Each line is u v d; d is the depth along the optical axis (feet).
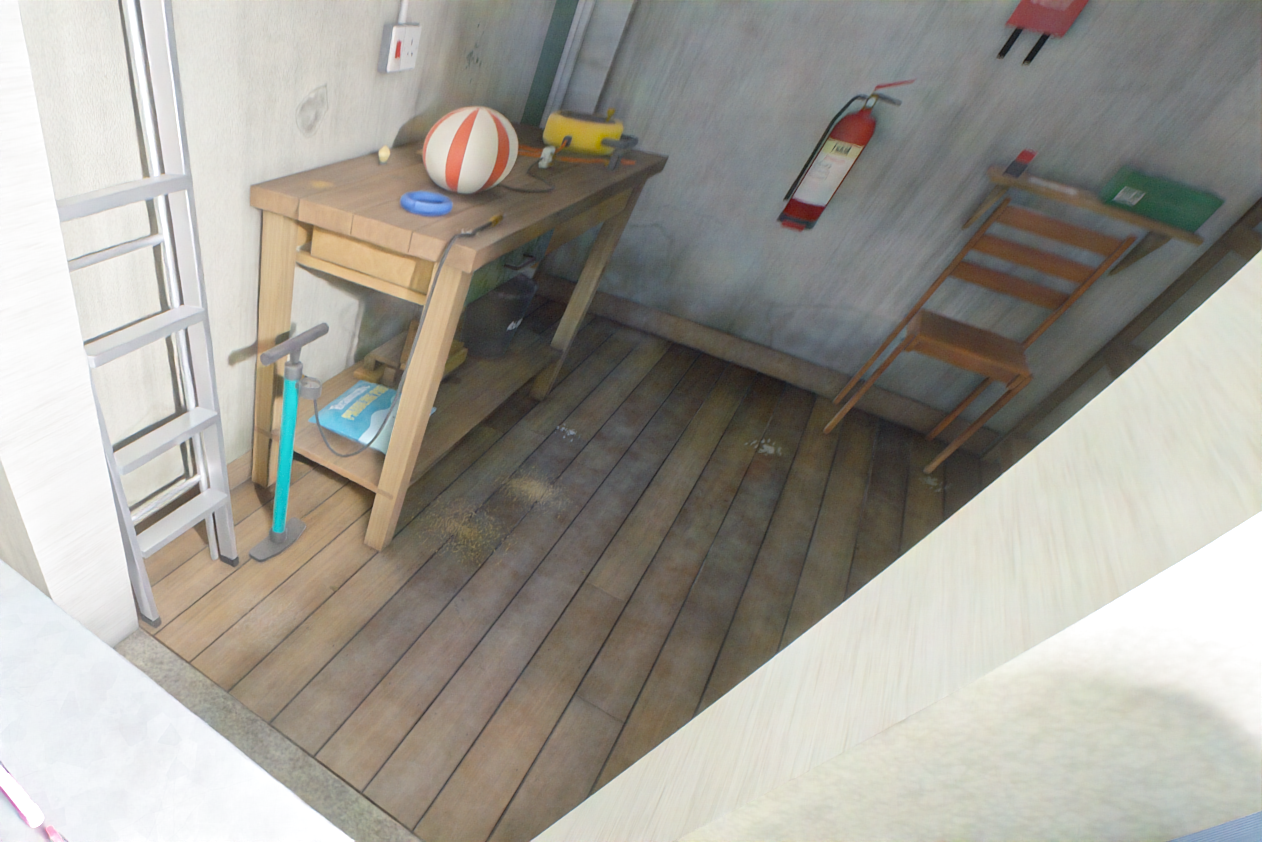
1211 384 0.773
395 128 5.199
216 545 5.664
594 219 5.536
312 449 5.784
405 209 4.037
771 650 5.365
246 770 1.126
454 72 5.373
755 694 1.727
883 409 8.259
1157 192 5.175
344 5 4.006
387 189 4.373
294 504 6.396
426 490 6.645
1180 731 0.768
